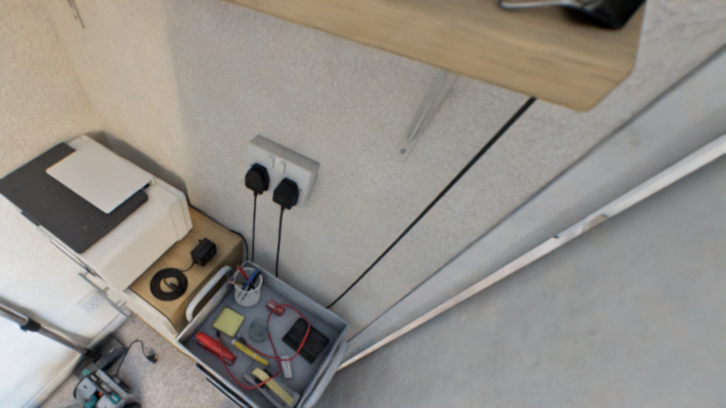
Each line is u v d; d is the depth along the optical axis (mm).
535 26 121
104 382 1180
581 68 112
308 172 458
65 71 694
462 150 333
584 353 257
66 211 618
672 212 239
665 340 207
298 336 682
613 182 267
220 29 405
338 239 574
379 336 726
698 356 188
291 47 365
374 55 319
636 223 263
